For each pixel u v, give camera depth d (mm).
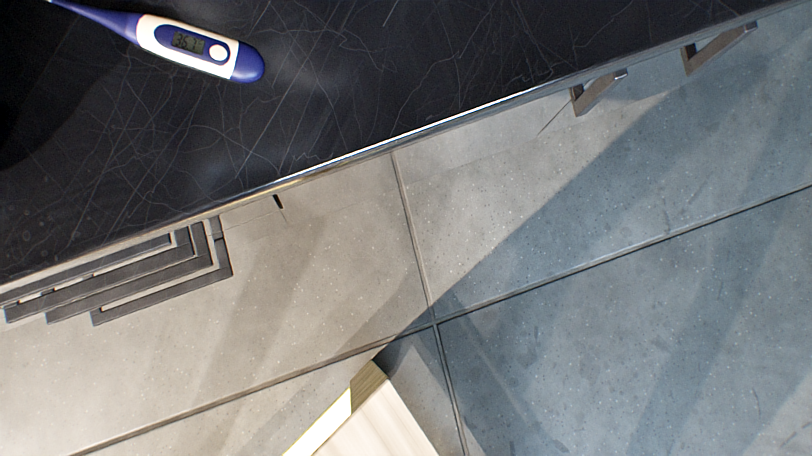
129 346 1670
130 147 805
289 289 1682
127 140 806
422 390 1681
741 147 1715
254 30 812
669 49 847
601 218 1702
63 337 1668
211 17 812
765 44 1488
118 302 1673
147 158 805
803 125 1720
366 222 1691
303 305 1682
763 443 1694
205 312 1676
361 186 1416
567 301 1695
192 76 809
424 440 954
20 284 825
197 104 809
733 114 1717
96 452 1661
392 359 1682
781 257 1709
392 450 953
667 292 1700
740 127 1716
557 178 1703
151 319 1673
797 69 1723
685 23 823
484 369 1686
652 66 1300
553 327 1692
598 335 1694
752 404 1697
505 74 817
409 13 817
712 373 1697
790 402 1699
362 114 812
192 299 1676
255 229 1455
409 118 813
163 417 1667
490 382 1685
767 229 1710
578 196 1703
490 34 818
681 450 1690
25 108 804
